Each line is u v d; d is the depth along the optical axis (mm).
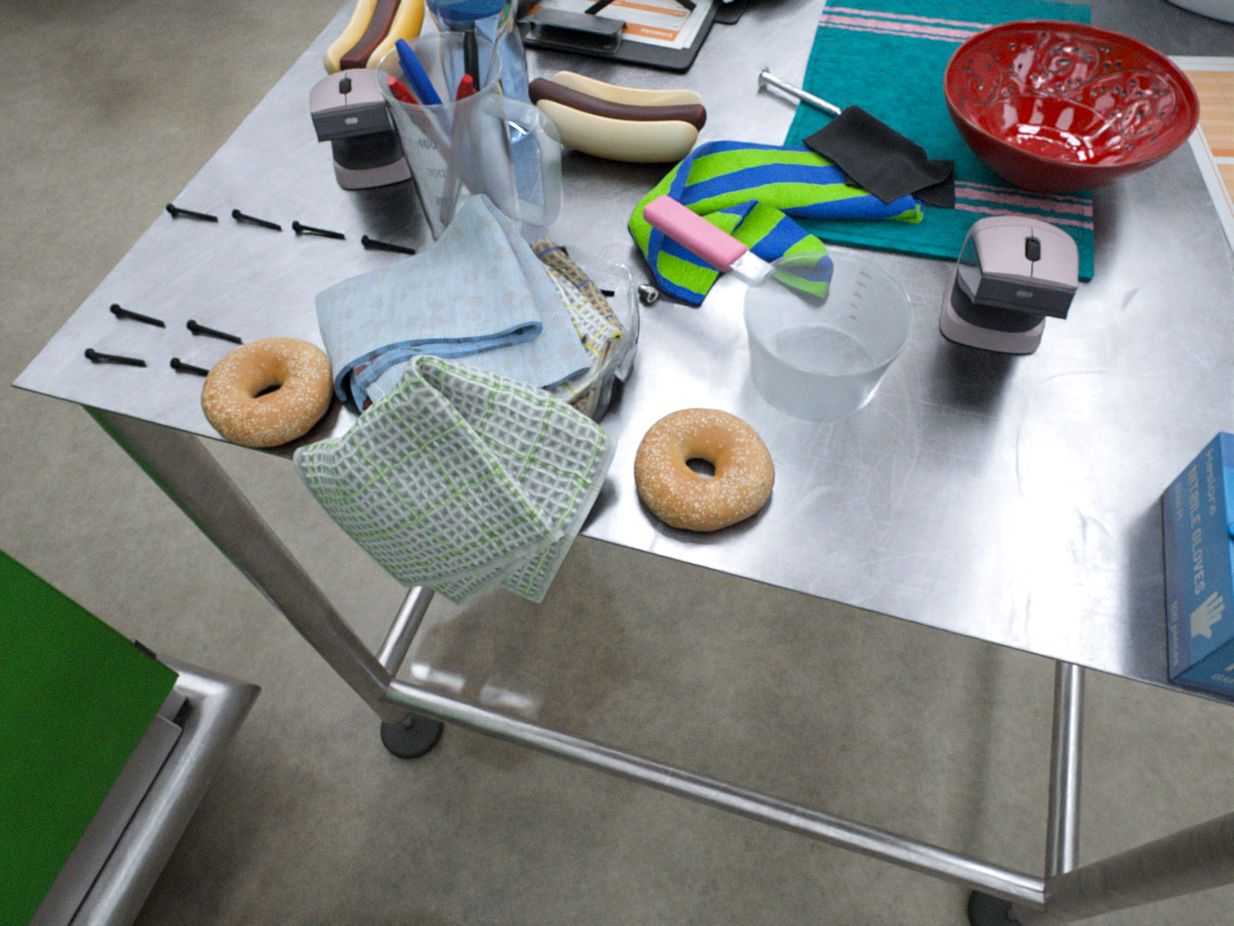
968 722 1371
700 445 529
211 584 1552
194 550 1591
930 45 774
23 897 936
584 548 1565
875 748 1354
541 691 1423
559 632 1478
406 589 1533
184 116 2321
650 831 1299
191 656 1478
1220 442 463
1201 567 452
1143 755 1334
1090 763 1330
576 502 516
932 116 719
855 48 776
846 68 760
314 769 1367
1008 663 1420
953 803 1306
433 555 552
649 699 1409
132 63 2467
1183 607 461
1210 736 1346
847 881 1253
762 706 1396
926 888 1244
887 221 652
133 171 2201
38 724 900
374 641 1481
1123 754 1336
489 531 525
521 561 538
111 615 1526
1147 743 1343
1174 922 1210
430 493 519
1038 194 662
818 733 1370
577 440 508
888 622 1467
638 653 1453
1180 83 632
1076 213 650
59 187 2177
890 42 779
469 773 1355
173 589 1549
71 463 1709
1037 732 1358
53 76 2446
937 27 789
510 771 1355
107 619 1522
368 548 580
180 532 1614
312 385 562
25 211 2131
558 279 599
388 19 770
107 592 1551
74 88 2410
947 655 1432
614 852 1285
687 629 1473
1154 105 647
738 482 505
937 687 1403
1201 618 440
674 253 636
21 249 2056
